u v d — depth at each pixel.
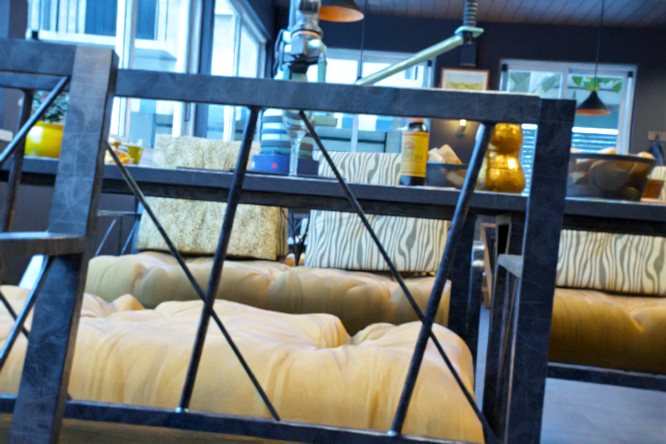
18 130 0.931
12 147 0.783
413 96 0.860
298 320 1.498
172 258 2.979
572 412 3.306
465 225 1.723
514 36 8.213
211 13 5.668
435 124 8.261
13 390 1.052
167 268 2.612
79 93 0.783
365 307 2.464
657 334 2.336
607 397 3.698
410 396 0.932
